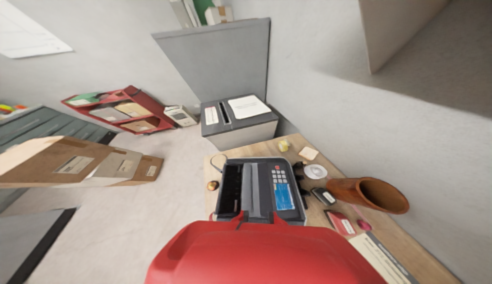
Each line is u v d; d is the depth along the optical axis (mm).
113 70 1201
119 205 1079
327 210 362
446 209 229
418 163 239
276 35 497
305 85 456
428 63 181
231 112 609
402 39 181
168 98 1681
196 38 472
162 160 1427
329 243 95
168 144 1660
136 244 849
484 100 153
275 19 463
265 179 297
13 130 1084
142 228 921
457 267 249
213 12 658
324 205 373
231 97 756
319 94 409
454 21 151
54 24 852
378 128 281
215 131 501
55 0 768
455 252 242
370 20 142
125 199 1116
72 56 1029
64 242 909
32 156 582
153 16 940
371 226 306
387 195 291
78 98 1145
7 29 818
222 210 272
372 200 320
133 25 956
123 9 871
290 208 251
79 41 959
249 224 122
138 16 920
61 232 964
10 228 786
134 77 1313
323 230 112
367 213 346
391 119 251
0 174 504
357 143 349
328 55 323
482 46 141
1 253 732
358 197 279
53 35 894
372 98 268
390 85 231
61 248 882
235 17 849
